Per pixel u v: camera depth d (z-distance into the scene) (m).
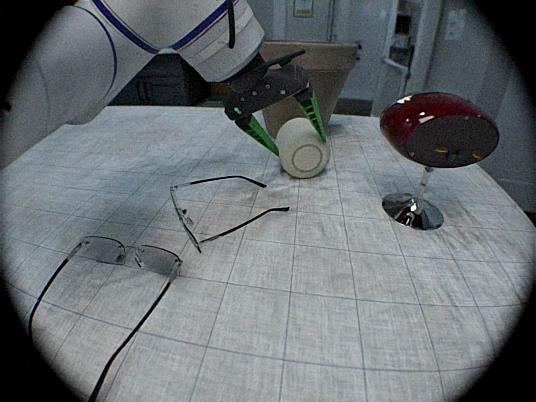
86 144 0.576
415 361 0.193
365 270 0.279
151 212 0.361
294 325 0.225
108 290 0.249
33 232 0.315
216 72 0.268
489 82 1.199
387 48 3.653
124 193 0.401
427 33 1.711
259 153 0.533
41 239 0.305
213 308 0.238
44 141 0.603
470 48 1.305
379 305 0.241
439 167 0.301
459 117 0.256
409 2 5.210
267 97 0.320
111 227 0.331
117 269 0.273
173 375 0.185
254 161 0.501
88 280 0.257
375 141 0.600
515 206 0.381
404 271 0.276
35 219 0.338
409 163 0.505
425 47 1.770
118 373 0.182
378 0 3.314
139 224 0.338
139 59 0.245
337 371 0.191
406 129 0.273
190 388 0.178
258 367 0.194
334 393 0.177
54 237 0.309
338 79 0.487
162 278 0.266
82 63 0.155
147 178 0.441
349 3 3.492
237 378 0.186
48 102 0.126
